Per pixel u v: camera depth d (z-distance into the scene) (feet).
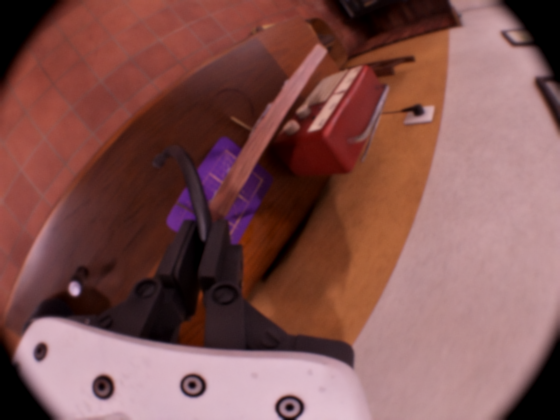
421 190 1.222
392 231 1.182
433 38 3.139
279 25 1.363
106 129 2.737
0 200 1.604
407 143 1.594
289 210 1.562
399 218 1.206
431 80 2.019
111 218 0.918
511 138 0.897
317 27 4.632
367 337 0.867
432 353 0.631
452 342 0.604
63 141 2.303
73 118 2.346
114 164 0.904
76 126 2.406
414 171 1.359
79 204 0.809
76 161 2.497
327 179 1.758
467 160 1.094
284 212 1.538
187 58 3.331
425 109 1.681
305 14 4.804
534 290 0.448
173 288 0.259
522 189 0.709
